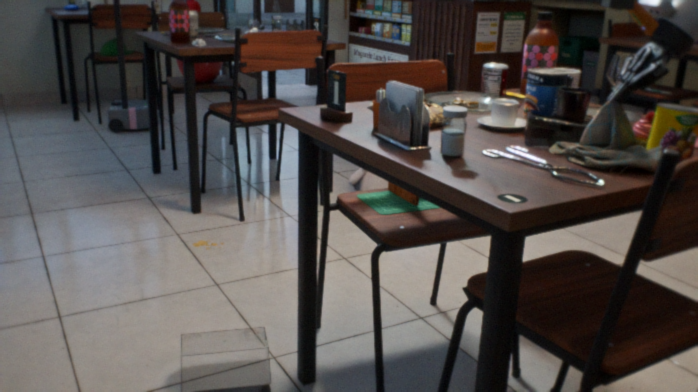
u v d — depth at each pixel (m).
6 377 1.772
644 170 1.139
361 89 1.863
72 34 5.277
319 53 2.911
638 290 1.355
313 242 1.648
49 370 1.808
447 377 1.422
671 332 1.196
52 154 3.872
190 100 2.824
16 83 5.185
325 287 2.325
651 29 1.122
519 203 0.956
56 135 4.307
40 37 5.172
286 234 2.785
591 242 2.784
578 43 6.295
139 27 4.608
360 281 2.378
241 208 2.902
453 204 1.029
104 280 2.335
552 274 1.418
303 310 1.697
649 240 0.968
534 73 1.470
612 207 1.029
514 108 1.400
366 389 1.761
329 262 2.527
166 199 3.169
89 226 2.815
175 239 2.704
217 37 3.182
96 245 2.626
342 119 1.438
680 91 3.823
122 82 4.332
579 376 1.843
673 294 1.342
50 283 2.302
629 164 1.110
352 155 1.288
